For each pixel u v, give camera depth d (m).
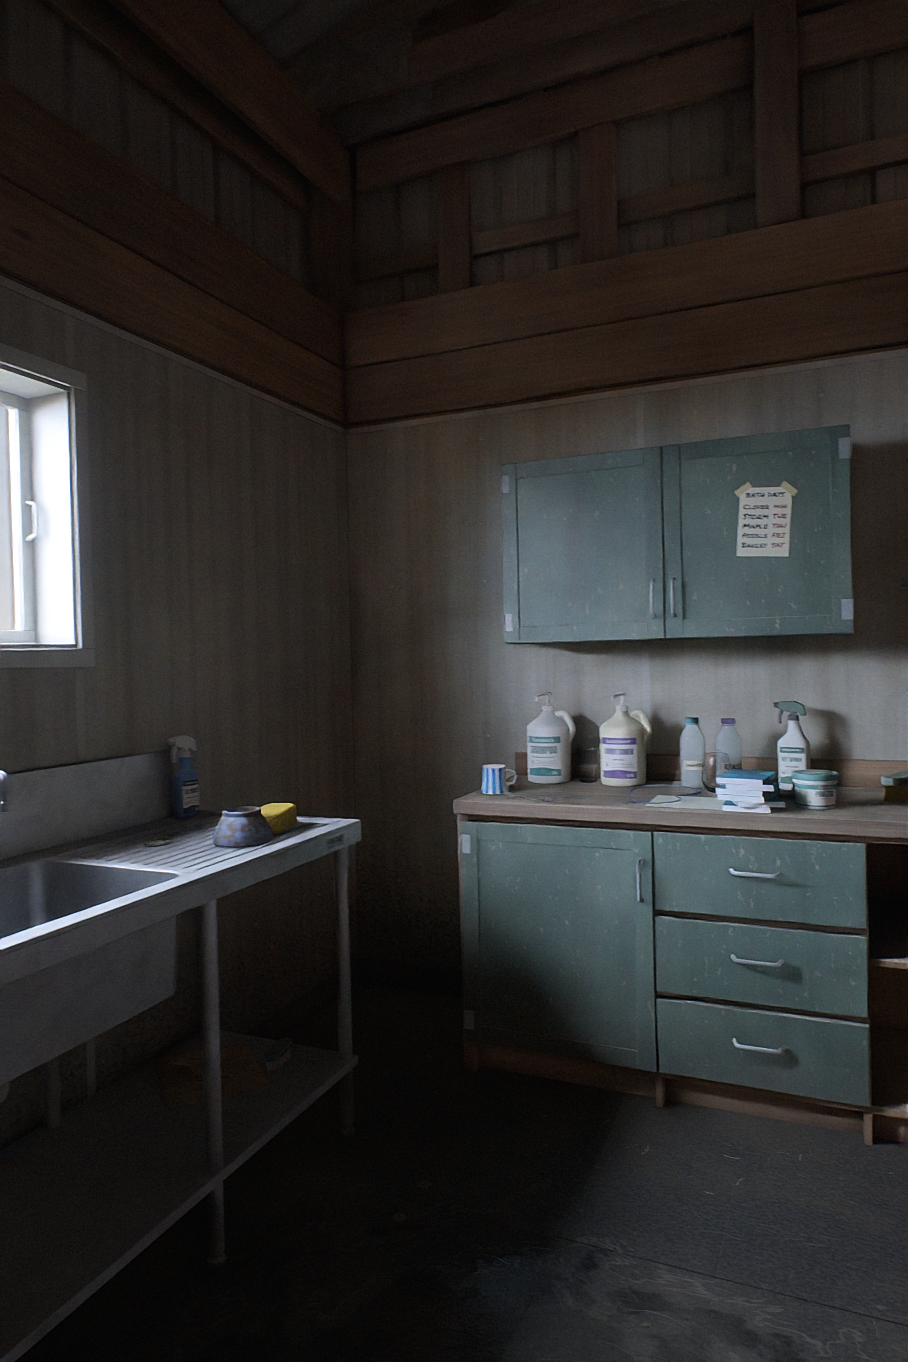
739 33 3.195
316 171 3.476
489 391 3.386
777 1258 1.936
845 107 3.061
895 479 2.822
